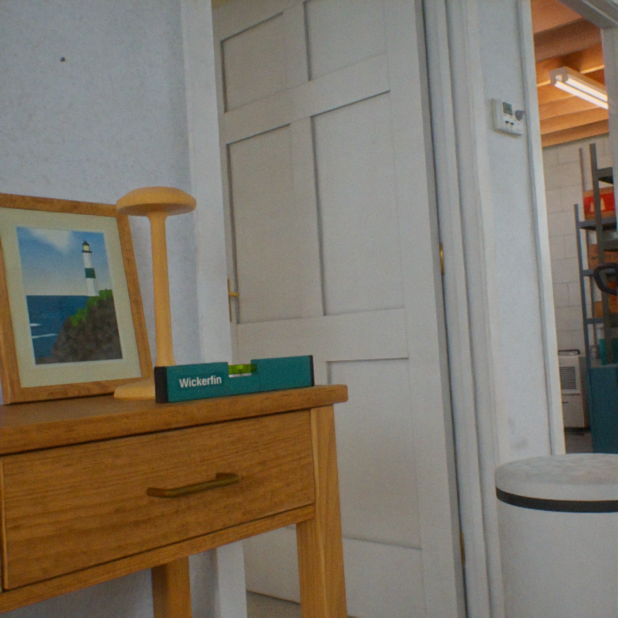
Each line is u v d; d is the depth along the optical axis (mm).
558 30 4437
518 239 2306
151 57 1367
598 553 1221
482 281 2131
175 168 1388
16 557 722
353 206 2401
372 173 2349
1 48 1165
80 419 766
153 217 1064
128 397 1008
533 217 2387
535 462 1406
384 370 2326
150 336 1321
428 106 2235
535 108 2422
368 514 2373
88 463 783
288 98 2565
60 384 1123
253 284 2708
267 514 956
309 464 1017
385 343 2306
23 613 1123
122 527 806
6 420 789
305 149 2516
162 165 1367
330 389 1037
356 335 2380
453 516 2169
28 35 1198
